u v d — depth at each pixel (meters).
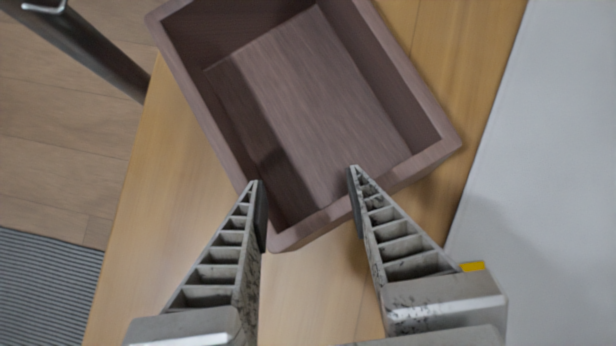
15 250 1.364
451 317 0.105
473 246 0.298
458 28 0.324
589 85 0.305
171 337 0.110
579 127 0.302
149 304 0.318
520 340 0.287
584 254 0.291
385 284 0.114
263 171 0.315
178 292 0.131
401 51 0.237
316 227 0.229
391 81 0.259
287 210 0.309
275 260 0.313
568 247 0.292
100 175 1.378
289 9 0.316
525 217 0.298
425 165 0.228
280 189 0.312
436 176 0.310
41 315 1.330
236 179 0.237
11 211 1.391
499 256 0.296
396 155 0.307
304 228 0.229
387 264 0.127
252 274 0.150
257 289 0.154
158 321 0.115
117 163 1.378
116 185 1.368
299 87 0.321
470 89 0.317
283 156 0.315
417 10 0.329
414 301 0.107
